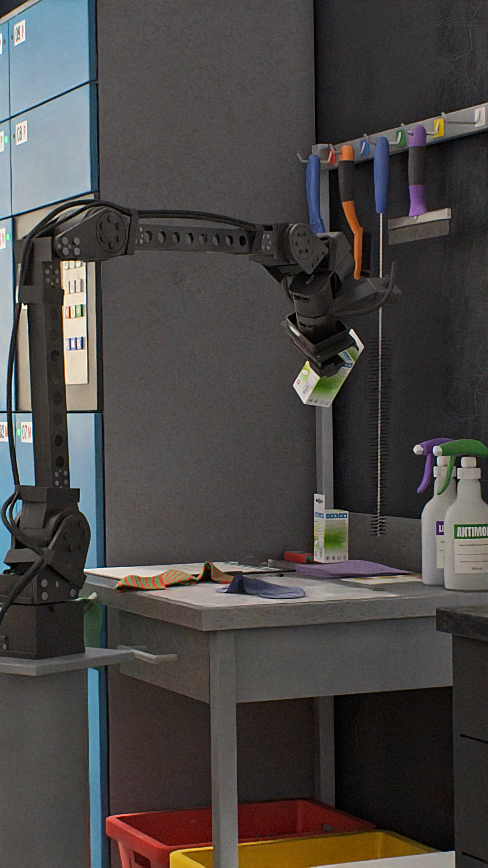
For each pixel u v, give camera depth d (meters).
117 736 3.692
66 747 2.535
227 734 2.955
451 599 3.076
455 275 3.363
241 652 2.987
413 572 3.471
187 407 3.739
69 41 3.755
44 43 3.893
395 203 3.554
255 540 3.796
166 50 3.715
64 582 2.560
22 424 4.075
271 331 3.804
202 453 3.752
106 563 3.681
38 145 3.941
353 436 3.726
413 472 3.514
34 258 2.572
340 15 3.739
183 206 3.732
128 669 3.296
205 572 3.357
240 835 3.654
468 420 3.334
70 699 2.539
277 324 3.809
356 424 3.714
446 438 3.241
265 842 3.343
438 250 3.415
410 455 3.523
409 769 3.551
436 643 3.115
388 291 2.987
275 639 3.008
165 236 2.733
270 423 3.805
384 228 3.595
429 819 3.487
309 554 3.693
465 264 3.332
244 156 3.779
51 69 3.856
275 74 3.802
